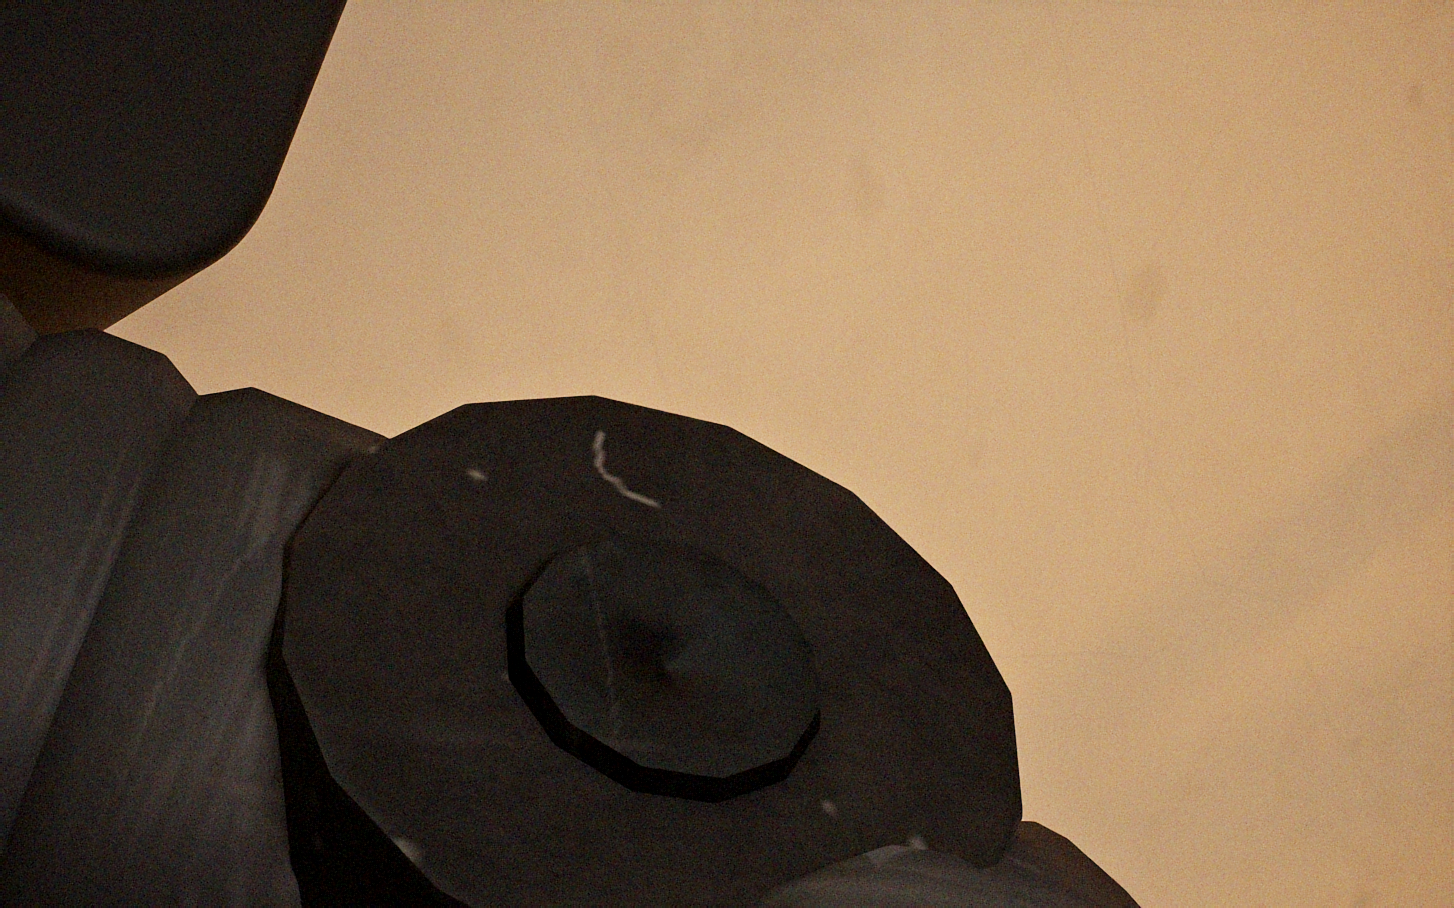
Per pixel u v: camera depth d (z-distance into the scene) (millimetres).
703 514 67
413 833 60
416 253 191
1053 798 215
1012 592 213
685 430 69
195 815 62
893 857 63
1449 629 231
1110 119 214
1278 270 222
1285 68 221
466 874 60
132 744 62
